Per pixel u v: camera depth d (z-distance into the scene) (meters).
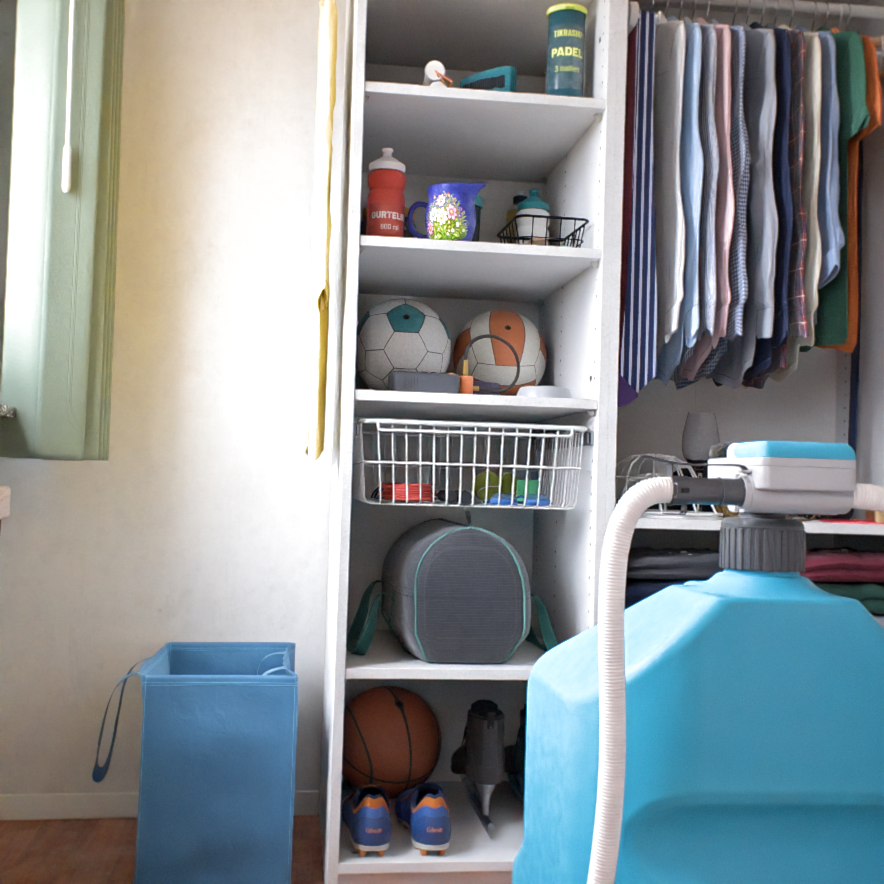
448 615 2.154
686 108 2.340
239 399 2.674
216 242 2.679
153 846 2.123
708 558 2.231
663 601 1.337
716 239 2.304
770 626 1.229
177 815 2.134
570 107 2.205
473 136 2.404
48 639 2.600
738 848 1.243
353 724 2.461
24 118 2.406
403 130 2.378
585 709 1.275
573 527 2.341
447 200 2.209
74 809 2.583
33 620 2.597
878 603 2.282
